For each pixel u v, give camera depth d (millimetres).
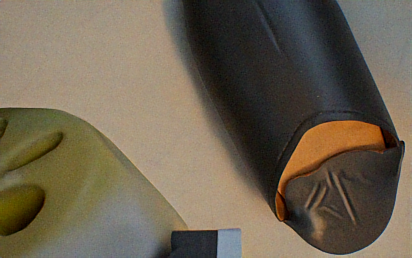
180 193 513
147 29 467
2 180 147
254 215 522
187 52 473
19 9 459
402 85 488
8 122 161
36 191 148
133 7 461
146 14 463
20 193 149
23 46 468
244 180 511
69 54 471
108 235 140
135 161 502
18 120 160
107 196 142
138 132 494
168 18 464
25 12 460
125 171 150
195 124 493
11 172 148
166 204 176
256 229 527
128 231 145
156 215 159
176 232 153
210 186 512
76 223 136
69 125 156
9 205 150
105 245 140
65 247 135
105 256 141
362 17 468
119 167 149
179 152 501
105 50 471
